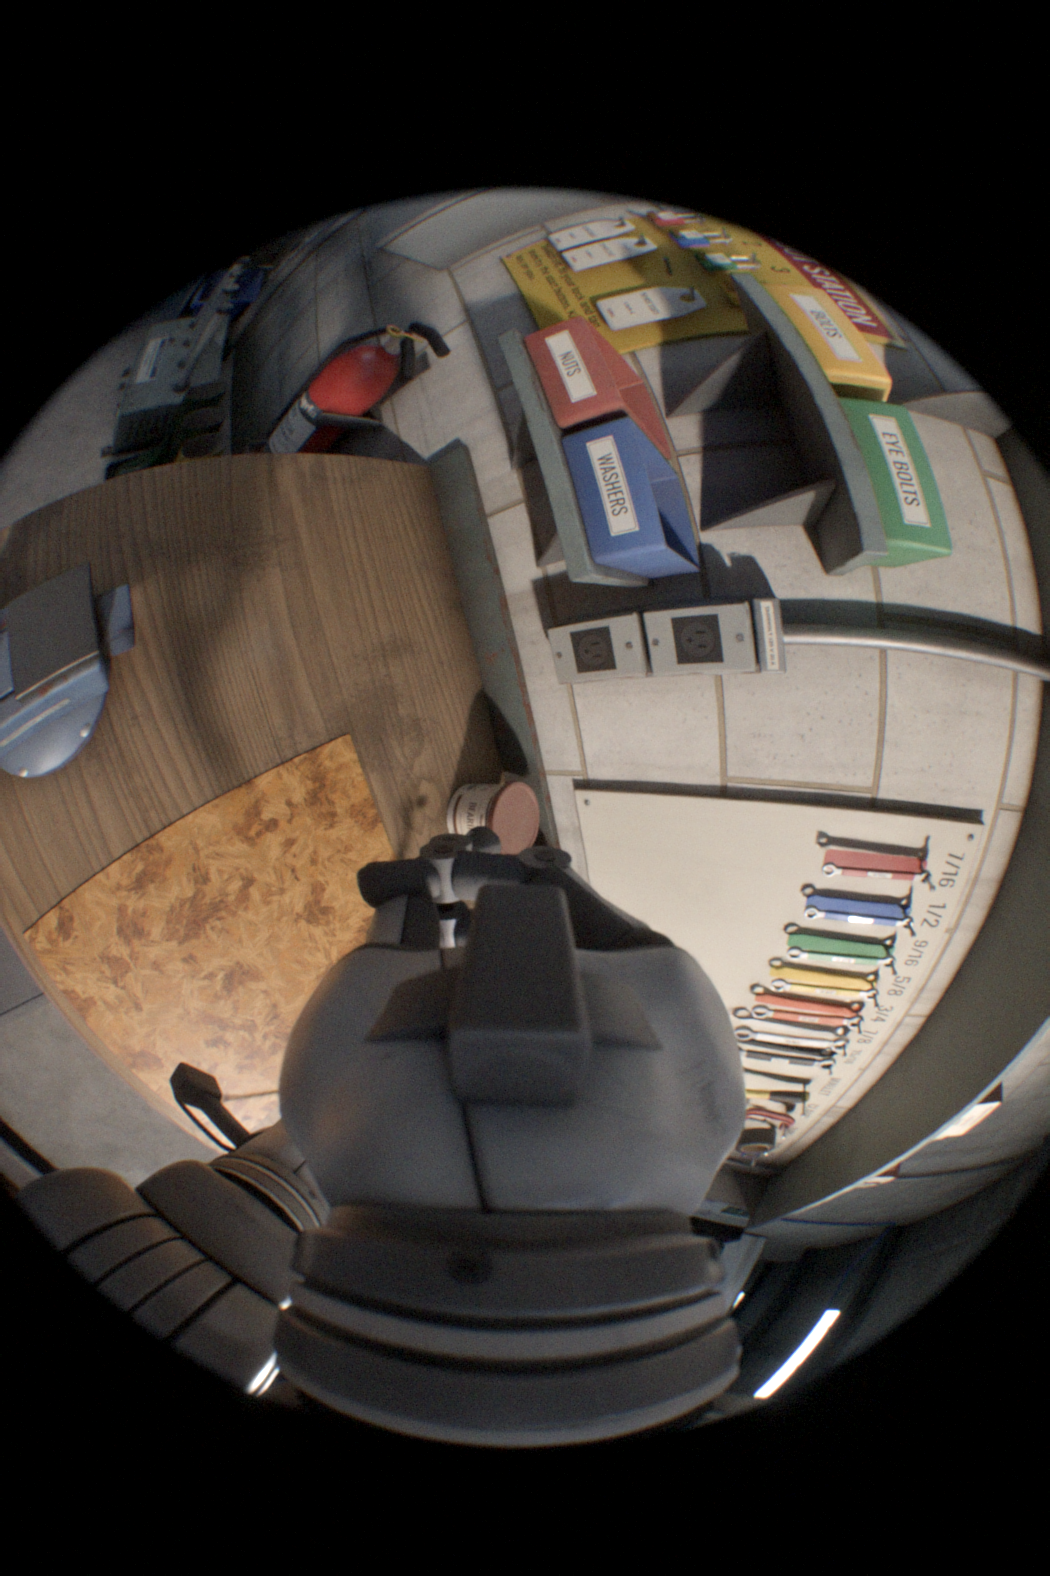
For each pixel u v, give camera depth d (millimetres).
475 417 354
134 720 215
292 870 362
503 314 212
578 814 599
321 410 324
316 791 380
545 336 140
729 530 302
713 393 185
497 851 179
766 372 124
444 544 473
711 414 226
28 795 131
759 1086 648
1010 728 174
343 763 403
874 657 274
